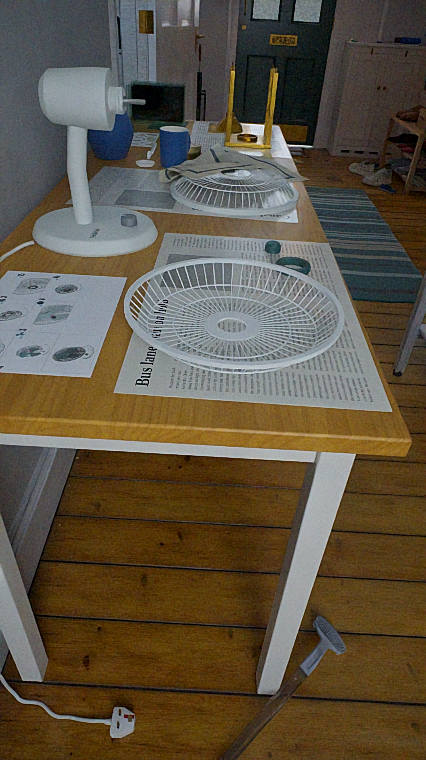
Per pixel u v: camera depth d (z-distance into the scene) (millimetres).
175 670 1094
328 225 3402
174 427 547
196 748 981
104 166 1369
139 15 2580
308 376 630
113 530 1374
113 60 1868
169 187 1243
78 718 1005
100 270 848
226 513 1438
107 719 1000
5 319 705
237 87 5007
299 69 4909
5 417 546
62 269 844
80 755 963
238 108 5120
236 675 1092
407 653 1147
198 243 962
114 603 1208
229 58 4840
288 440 552
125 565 1295
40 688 1053
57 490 1412
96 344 666
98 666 1093
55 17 1233
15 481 1146
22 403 564
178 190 1227
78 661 1099
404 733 1019
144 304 759
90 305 749
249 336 694
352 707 1053
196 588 1250
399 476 1587
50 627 1155
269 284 834
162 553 1324
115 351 656
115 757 963
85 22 1497
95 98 790
